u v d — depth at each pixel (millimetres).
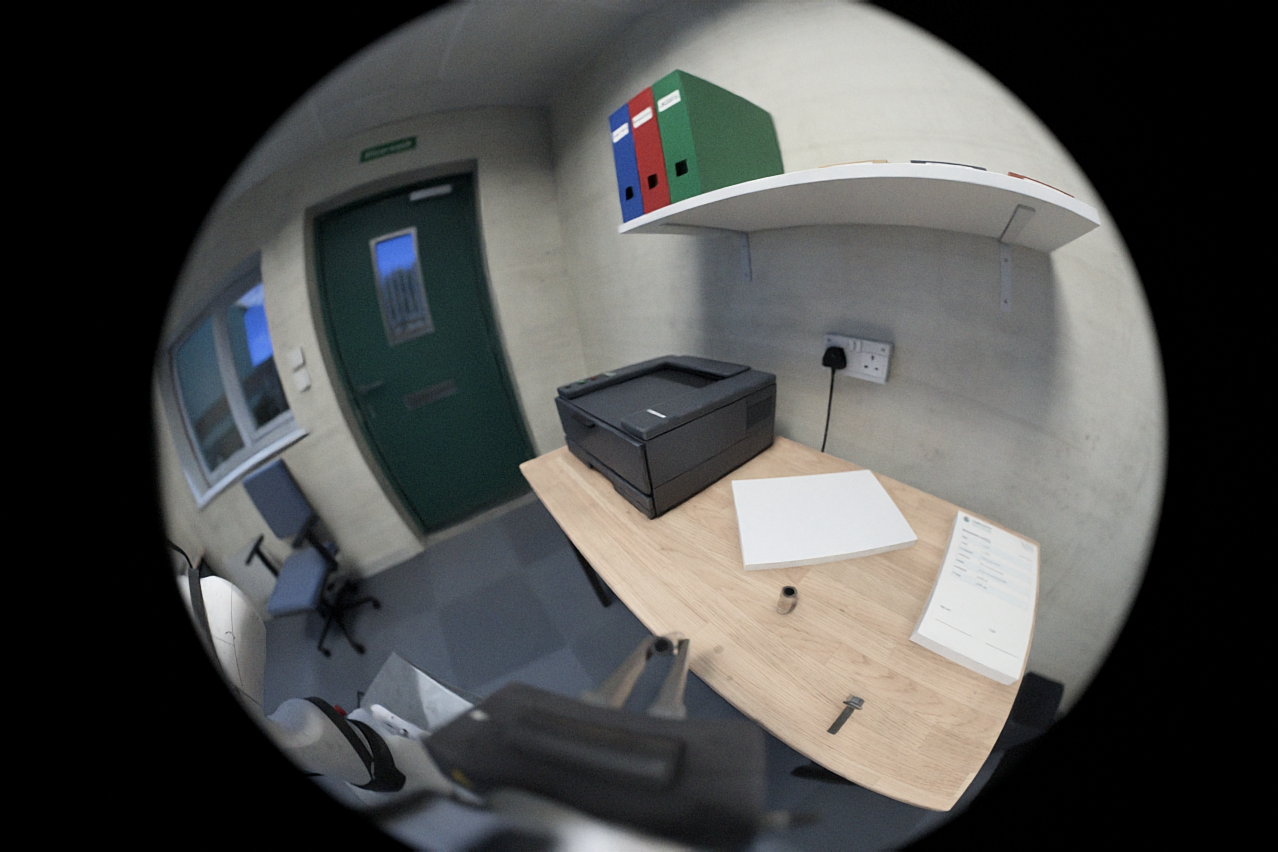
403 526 1275
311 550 766
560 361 1595
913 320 431
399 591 1086
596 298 1311
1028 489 299
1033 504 288
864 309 506
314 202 422
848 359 550
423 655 788
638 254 967
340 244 730
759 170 417
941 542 355
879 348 485
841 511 461
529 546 1421
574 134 864
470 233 1155
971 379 373
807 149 387
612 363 1438
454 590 1141
